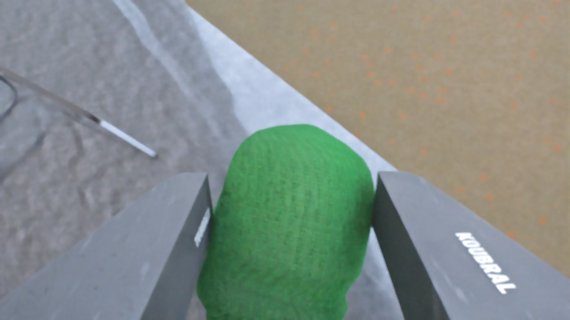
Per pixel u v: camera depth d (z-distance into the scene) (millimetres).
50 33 286
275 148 114
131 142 217
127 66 261
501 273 77
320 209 106
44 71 270
